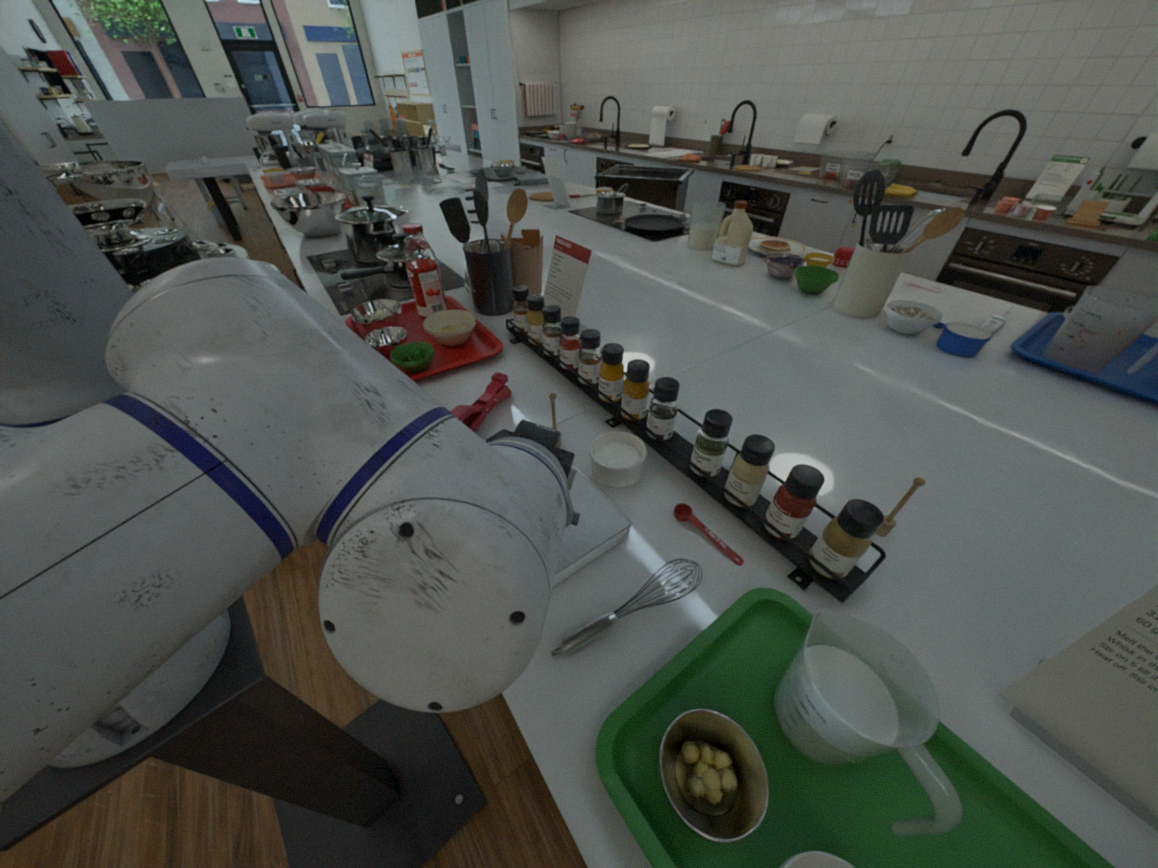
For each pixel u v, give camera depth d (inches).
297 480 7.32
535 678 17.38
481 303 43.12
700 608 19.62
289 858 39.26
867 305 42.01
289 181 104.60
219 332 7.43
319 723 32.13
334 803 34.69
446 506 6.58
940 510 23.91
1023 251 80.55
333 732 34.01
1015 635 18.52
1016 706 16.25
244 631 21.23
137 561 5.63
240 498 6.60
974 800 14.15
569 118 208.78
